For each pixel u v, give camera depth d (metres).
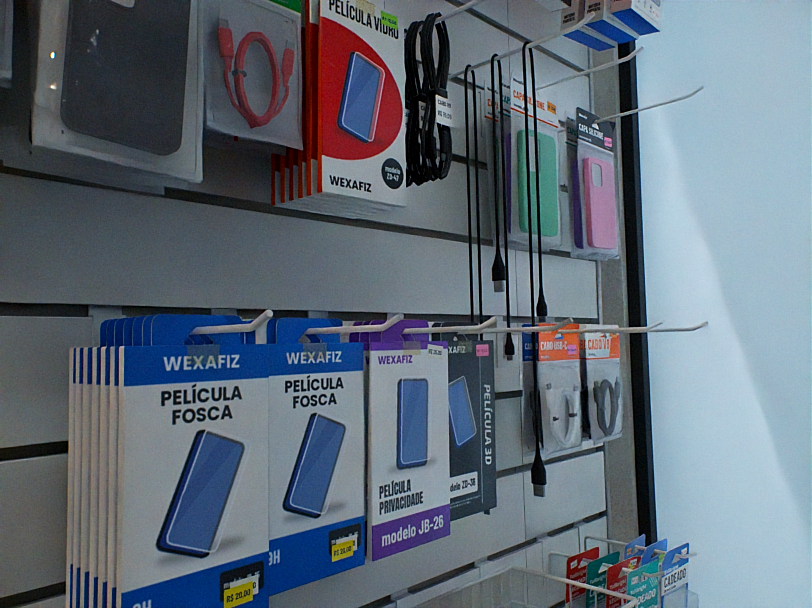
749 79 0.994
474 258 0.848
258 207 0.635
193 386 0.411
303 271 0.653
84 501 0.416
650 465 1.075
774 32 0.973
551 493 0.943
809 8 0.943
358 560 0.526
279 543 0.475
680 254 1.058
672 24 1.076
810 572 0.927
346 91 0.571
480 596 0.817
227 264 0.594
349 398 0.526
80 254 0.505
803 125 0.944
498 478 0.860
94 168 0.431
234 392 0.431
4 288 0.468
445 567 0.776
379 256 0.728
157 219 0.550
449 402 0.658
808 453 0.931
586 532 1.000
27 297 0.478
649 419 1.082
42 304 0.496
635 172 1.096
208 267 0.580
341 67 0.568
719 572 1.009
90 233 0.511
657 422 1.078
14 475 0.466
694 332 1.040
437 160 0.807
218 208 0.590
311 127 0.561
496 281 0.718
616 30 0.940
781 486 0.953
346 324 0.689
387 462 0.553
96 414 0.407
